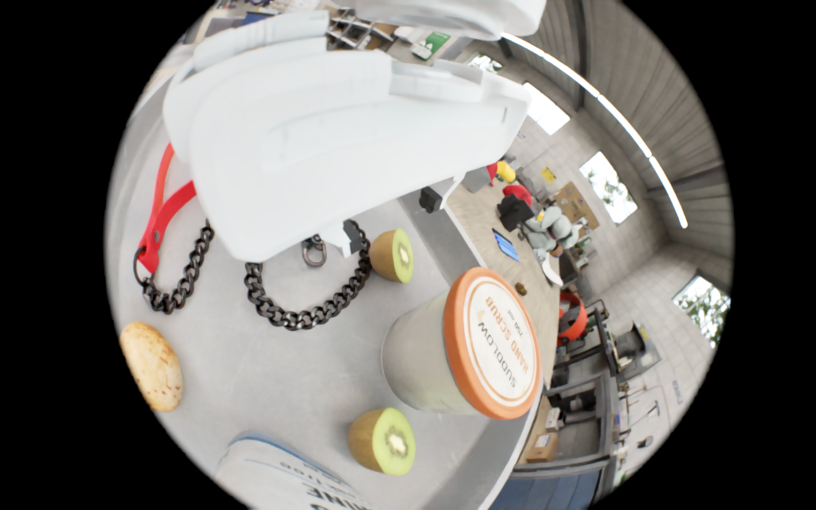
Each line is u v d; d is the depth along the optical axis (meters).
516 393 0.097
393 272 0.174
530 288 0.459
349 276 0.181
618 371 1.101
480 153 0.128
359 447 0.069
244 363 0.081
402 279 0.187
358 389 0.124
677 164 0.912
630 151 2.152
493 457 0.105
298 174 0.057
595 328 2.355
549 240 0.689
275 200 0.057
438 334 0.110
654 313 1.297
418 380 0.112
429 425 0.134
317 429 0.084
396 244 0.180
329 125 0.054
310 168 0.059
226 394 0.058
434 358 0.105
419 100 0.066
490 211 0.577
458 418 0.154
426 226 0.288
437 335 0.110
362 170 0.076
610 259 3.040
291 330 0.116
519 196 0.890
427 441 0.121
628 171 2.486
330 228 0.098
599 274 3.232
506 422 0.150
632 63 0.608
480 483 0.076
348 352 0.139
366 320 0.167
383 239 0.178
